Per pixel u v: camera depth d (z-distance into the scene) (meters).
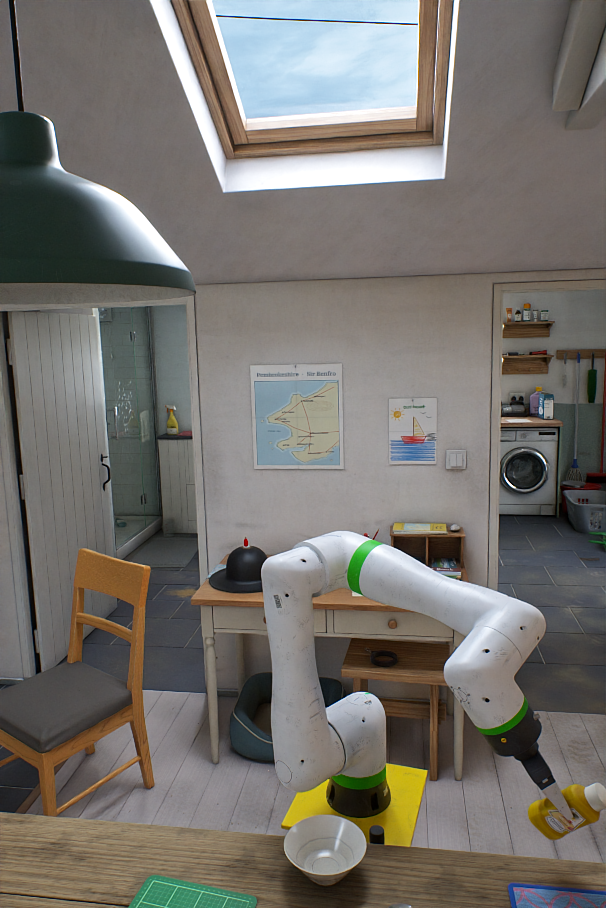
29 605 3.608
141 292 0.938
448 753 2.919
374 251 2.821
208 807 2.625
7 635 3.580
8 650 3.594
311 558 1.478
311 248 2.820
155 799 2.679
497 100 2.046
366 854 1.353
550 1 1.736
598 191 2.412
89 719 2.467
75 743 2.431
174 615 4.464
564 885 1.264
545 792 1.217
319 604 2.660
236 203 2.562
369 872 1.308
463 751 2.930
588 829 2.454
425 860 1.334
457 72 1.956
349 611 2.680
